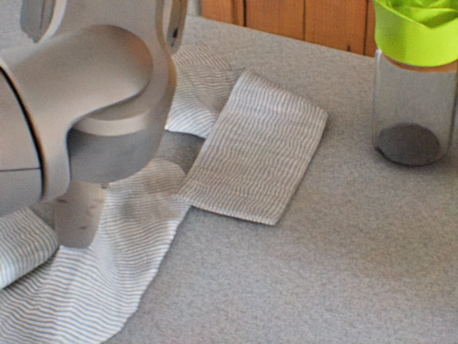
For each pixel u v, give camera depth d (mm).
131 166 392
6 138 345
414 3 519
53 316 478
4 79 352
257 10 1821
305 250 529
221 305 499
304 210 553
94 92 361
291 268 519
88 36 373
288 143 591
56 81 357
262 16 1824
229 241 535
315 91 641
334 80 651
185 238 537
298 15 1788
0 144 344
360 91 641
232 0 1814
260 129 599
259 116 605
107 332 481
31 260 506
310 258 524
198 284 511
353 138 603
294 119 602
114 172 390
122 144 373
